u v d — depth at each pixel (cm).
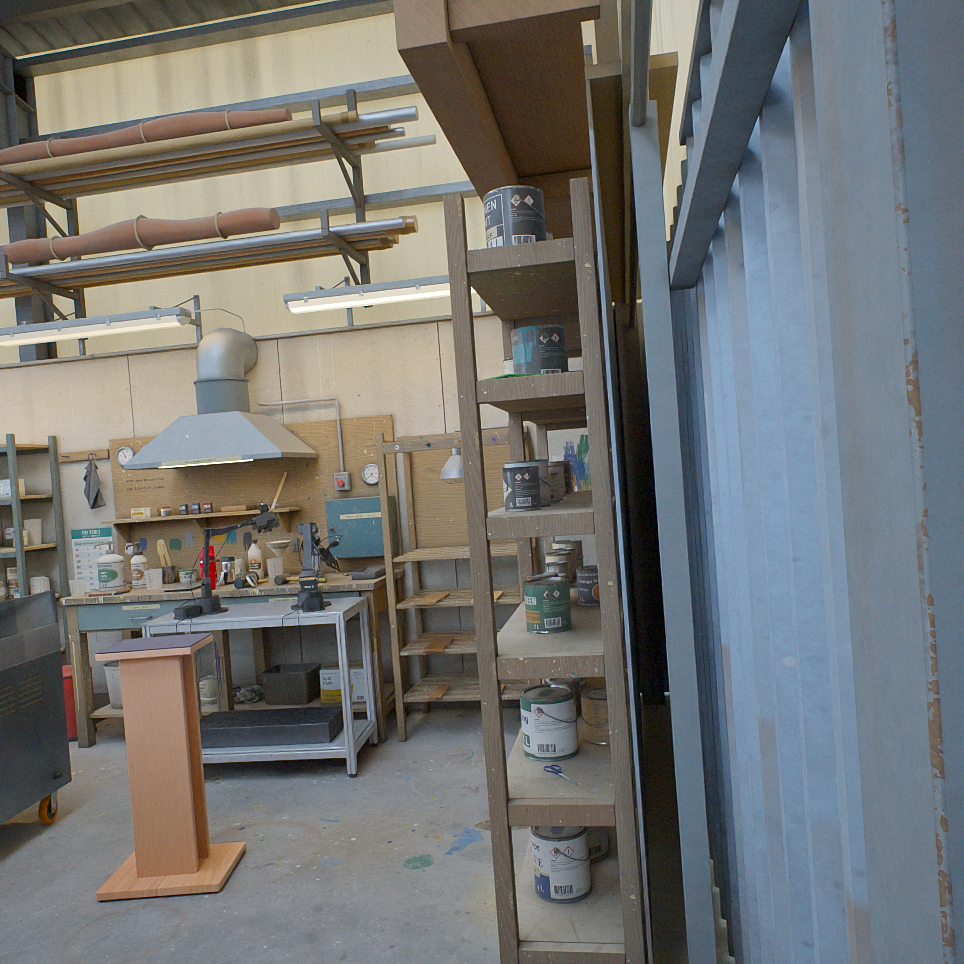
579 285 209.5
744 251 117.1
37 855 334.7
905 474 18.0
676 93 273.0
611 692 211.4
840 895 96.0
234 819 356.5
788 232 95.1
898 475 18.5
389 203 507.2
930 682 17.6
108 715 477.0
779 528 114.5
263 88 531.2
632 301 395.4
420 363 494.5
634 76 166.0
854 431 21.8
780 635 115.4
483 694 217.3
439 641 456.1
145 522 526.8
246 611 419.1
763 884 153.9
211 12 529.1
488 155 250.5
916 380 17.4
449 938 252.3
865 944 78.5
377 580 448.2
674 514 191.3
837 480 77.5
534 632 245.9
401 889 284.7
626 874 212.2
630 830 211.6
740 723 172.2
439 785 378.1
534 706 247.8
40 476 541.8
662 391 190.9
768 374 114.2
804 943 115.9
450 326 490.5
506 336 306.2
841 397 22.9
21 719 346.0
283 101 512.6
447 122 225.0
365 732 422.0
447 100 211.8
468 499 216.3
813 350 79.5
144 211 547.3
